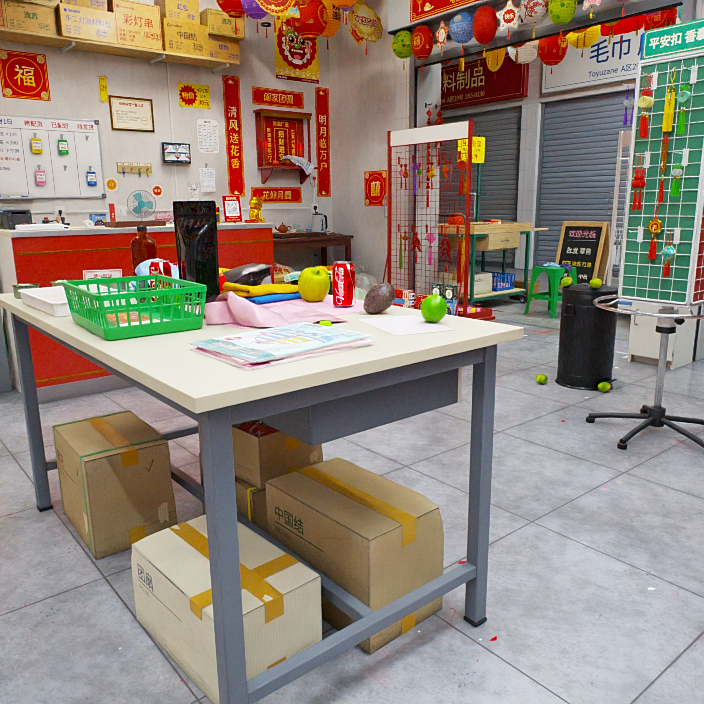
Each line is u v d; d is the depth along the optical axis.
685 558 1.866
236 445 1.857
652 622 1.585
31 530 2.075
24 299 1.832
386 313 1.618
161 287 1.642
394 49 5.263
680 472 2.454
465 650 1.494
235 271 2.064
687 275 2.514
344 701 1.346
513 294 6.445
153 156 5.540
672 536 1.989
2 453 2.729
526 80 9.305
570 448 2.706
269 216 6.381
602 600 1.675
